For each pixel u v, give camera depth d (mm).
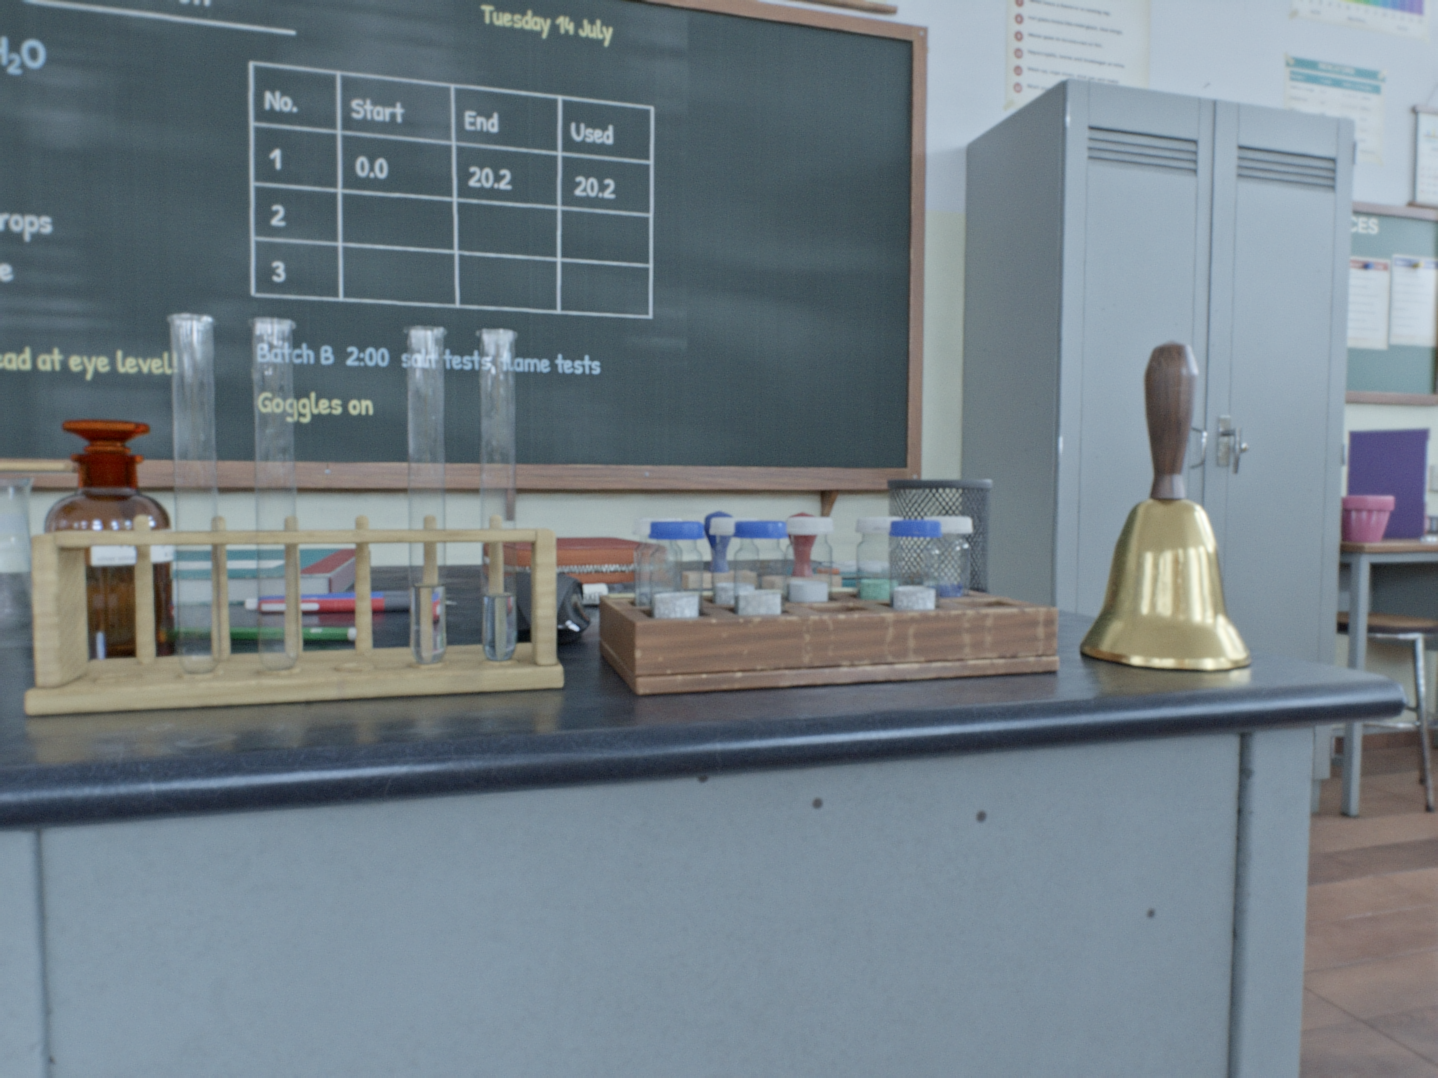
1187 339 2359
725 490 2544
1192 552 477
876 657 434
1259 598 2464
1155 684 430
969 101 2678
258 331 2203
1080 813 439
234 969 344
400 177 2269
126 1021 335
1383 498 2521
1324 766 2554
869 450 2637
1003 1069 435
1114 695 409
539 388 2384
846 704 388
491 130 2319
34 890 320
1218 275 2369
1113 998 450
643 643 404
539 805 371
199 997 341
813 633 425
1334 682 440
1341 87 3030
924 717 379
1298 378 2460
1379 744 3219
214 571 422
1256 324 2414
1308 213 2441
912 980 420
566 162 2372
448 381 2324
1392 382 3136
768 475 2546
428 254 2295
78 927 329
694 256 2474
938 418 2704
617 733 346
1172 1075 462
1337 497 2516
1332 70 3017
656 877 385
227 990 343
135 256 2126
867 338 2618
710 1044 395
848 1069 414
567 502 2431
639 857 383
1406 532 2749
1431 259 3153
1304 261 2445
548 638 416
